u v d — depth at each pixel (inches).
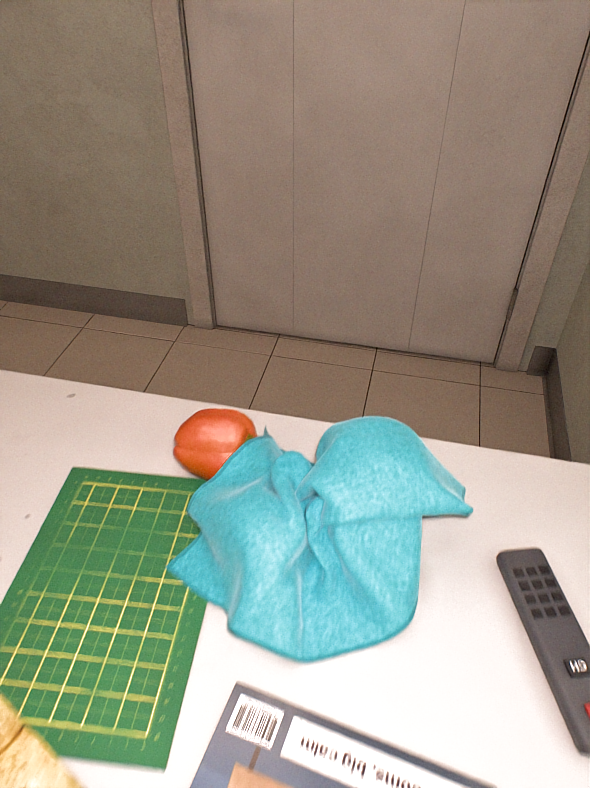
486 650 20.64
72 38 62.62
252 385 74.51
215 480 23.84
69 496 25.20
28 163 73.06
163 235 75.34
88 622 21.22
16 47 64.51
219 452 24.12
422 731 18.80
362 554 21.08
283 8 56.72
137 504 24.90
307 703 19.37
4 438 27.75
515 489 25.66
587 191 61.14
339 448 22.06
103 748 18.36
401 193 65.39
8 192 76.35
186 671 19.99
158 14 58.80
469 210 64.98
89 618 21.32
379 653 20.53
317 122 62.56
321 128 62.86
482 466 26.58
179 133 65.86
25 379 30.73
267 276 75.94
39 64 65.10
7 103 68.75
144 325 83.52
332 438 22.89
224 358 78.33
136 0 59.01
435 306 73.43
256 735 18.50
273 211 70.04
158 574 22.56
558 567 22.96
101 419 28.65
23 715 19.04
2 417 28.74
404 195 65.46
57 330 82.60
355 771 17.82
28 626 21.12
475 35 54.79
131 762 18.08
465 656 20.48
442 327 75.14
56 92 66.64
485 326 73.72
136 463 26.65
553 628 20.47
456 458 26.91
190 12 58.68
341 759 18.04
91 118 67.64
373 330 77.69
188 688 19.70
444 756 18.31
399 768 17.89
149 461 26.74
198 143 66.80
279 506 21.61
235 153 66.60
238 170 67.78
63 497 25.17
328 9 55.97
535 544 23.69
